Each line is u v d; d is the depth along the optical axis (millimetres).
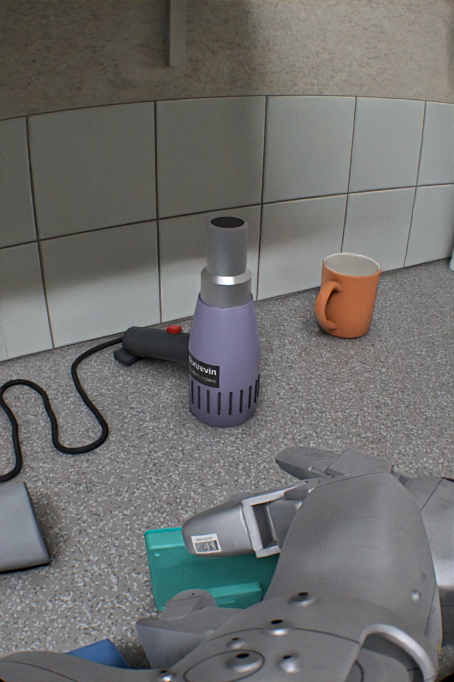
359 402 622
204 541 221
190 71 611
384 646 100
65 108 566
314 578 121
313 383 653
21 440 552
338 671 70
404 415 601
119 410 603
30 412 593
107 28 539
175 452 548
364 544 125
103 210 645
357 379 661
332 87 710
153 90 603
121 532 456
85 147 597
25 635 350
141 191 657
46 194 602
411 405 616
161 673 75
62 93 555
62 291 670
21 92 532
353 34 680
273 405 616
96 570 418
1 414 587
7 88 522
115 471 521
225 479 517
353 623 89
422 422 590
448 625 271
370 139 779
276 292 835
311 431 579
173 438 566
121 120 601
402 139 808
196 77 618
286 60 659
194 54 602
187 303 768
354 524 134
